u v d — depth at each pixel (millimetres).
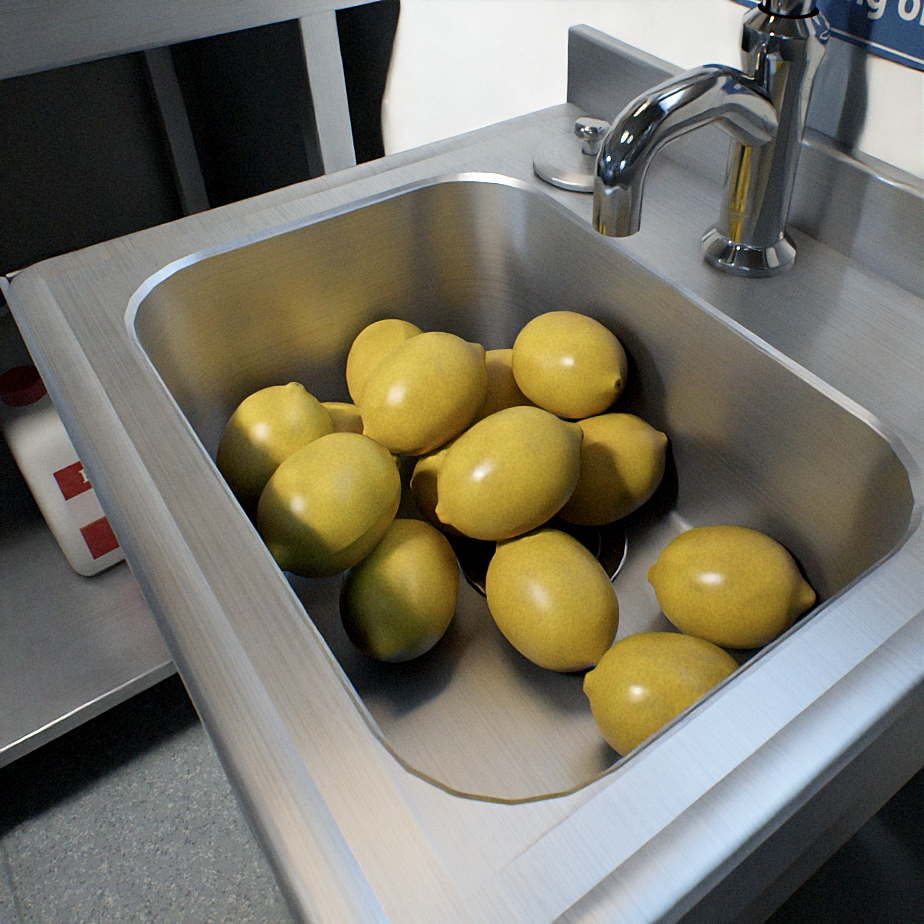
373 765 245
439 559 399
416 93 781
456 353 436
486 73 677
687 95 353
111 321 398
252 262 460
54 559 1117
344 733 252
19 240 1312
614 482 439
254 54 1087
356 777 242
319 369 513
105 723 1196
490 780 369
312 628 281
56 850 1072
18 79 1207
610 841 230
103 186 1346
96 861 1063
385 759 246
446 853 228
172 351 440
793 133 394
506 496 380
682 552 401
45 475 979
